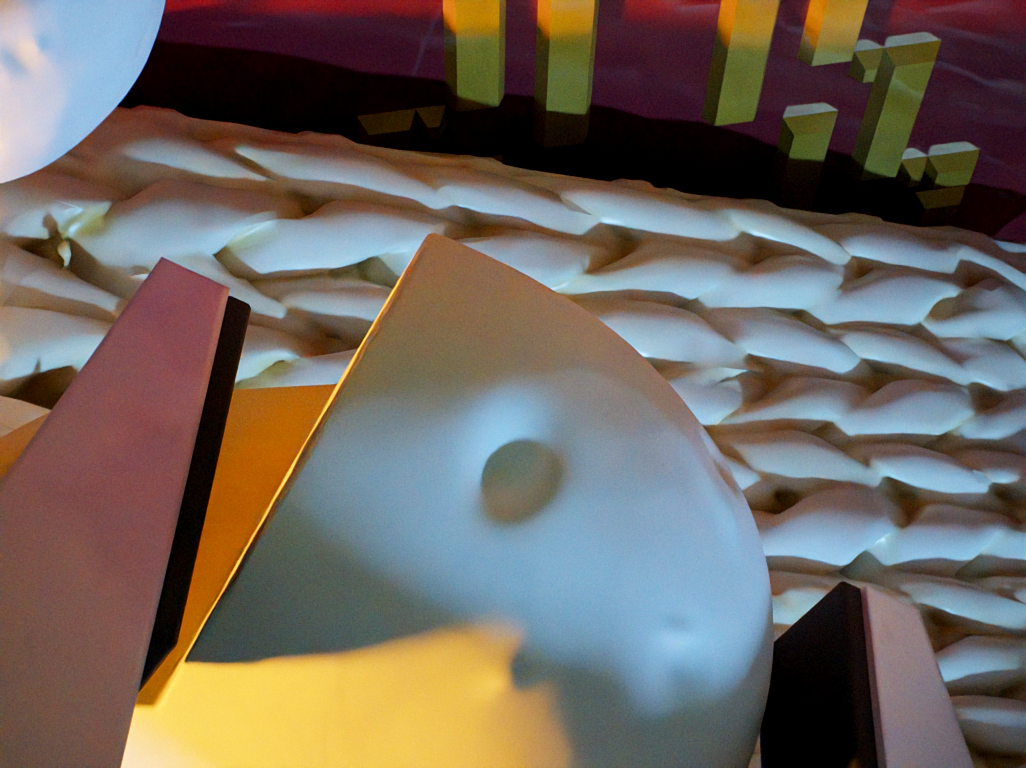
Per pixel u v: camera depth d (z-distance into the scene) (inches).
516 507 5.51
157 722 5.59
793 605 12.86
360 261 12.49
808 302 14.06
